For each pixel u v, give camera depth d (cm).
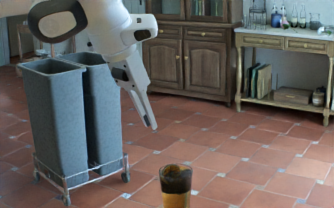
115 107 269.9
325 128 377.5
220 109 437.8
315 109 382.6
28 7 81.5
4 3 79.2
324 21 400.4
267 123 395.1
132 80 82.9
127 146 352.6
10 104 474.4
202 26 430.7
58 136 246.8
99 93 258.8
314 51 364.4
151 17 79.7
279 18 402.9
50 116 243.8
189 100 470.2
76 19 71.1
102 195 275.0
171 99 475.2
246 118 409.9
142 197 272.1
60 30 72.0
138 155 335.0
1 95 512.6
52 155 257.9
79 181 264.6
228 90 436.7
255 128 383.9
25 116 431.7
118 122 274.9
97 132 266.4
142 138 368.6
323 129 375.4
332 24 396.8
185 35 443.0
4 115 436.5
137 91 84.6
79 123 254.2
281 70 441.1
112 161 275.2
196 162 320.3
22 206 259.8
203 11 440.9
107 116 267.1
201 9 443.6
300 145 343.2
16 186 285.7
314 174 292.7
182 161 322.7
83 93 263.4
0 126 404.0
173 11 486.6
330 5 392.0
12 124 409.4
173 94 494.0
